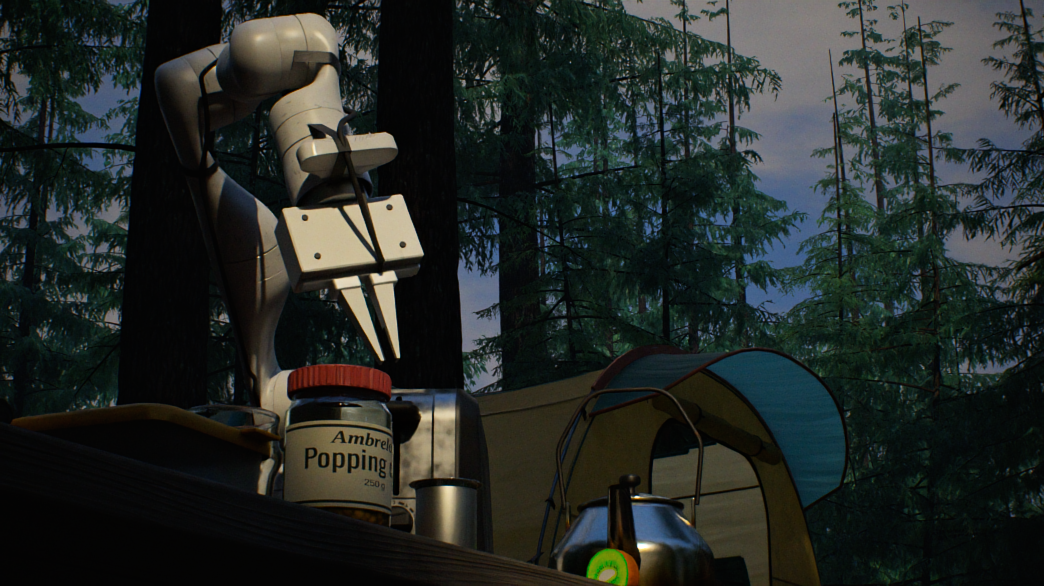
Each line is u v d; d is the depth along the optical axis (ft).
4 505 2.706
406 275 4.715
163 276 34.889
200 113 5.773
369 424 3.786
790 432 20.747
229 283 6.107
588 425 16.101
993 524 53.491
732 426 19.006
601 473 16.249
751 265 118.524
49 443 2.715
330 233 4.606
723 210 106.292
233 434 3.429
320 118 4.743
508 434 16.659
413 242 4.688
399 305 31.664
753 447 19.539
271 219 6.111
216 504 3.092
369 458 3.763
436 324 31.562
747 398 20.233
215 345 58.675
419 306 31.579
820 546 64.013
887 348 76.866
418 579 3.691
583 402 5.984
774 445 20.943
